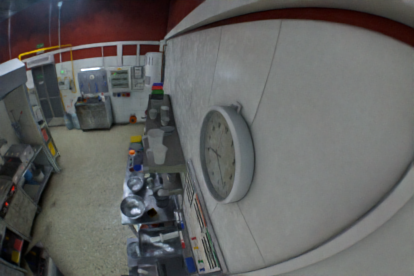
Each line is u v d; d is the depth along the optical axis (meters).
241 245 0.300
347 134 0.104
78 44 2.492
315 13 0.112
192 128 0.745
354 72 0.086
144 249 0.854
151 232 0.985
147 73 2.818
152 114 1.326
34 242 0.935
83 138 3.240
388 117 0.056
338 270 0.071
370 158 0.076
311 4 0.101
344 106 0.106
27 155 1.358
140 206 1.329
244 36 0.272
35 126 1.570
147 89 3.778
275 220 0.206
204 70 0.538
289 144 0.191
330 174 0.123
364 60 0.071
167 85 2.218
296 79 0.169
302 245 0.141
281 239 0.183
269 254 0.202
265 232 0.225
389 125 0.055
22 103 1.269
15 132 1.410
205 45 0.511
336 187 0.113
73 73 2.808
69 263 1.008
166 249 0.889
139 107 4.019
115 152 3.068
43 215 1.382
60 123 3.442
